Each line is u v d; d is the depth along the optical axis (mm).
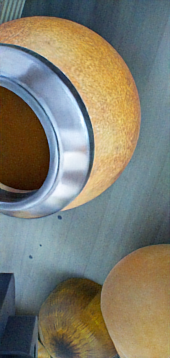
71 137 210
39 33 221
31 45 217
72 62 216
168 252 265
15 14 281
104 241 321
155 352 247
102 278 332
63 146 210
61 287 338
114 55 234
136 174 294
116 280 264
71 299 323
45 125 207
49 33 222
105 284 273
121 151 232
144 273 258
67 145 210
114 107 222
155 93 271
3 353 114
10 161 241
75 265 338
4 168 244
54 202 226
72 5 273
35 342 141
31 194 230
